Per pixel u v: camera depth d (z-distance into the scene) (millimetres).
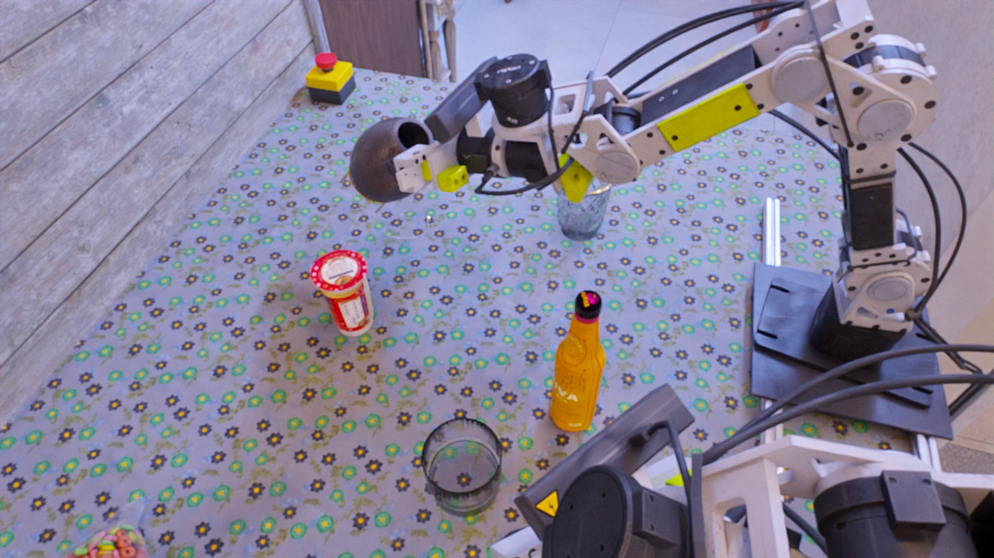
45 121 742
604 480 304
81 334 854
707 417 773
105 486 719
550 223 1001
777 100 553
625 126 631
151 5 857
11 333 754
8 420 773
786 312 835
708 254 954
